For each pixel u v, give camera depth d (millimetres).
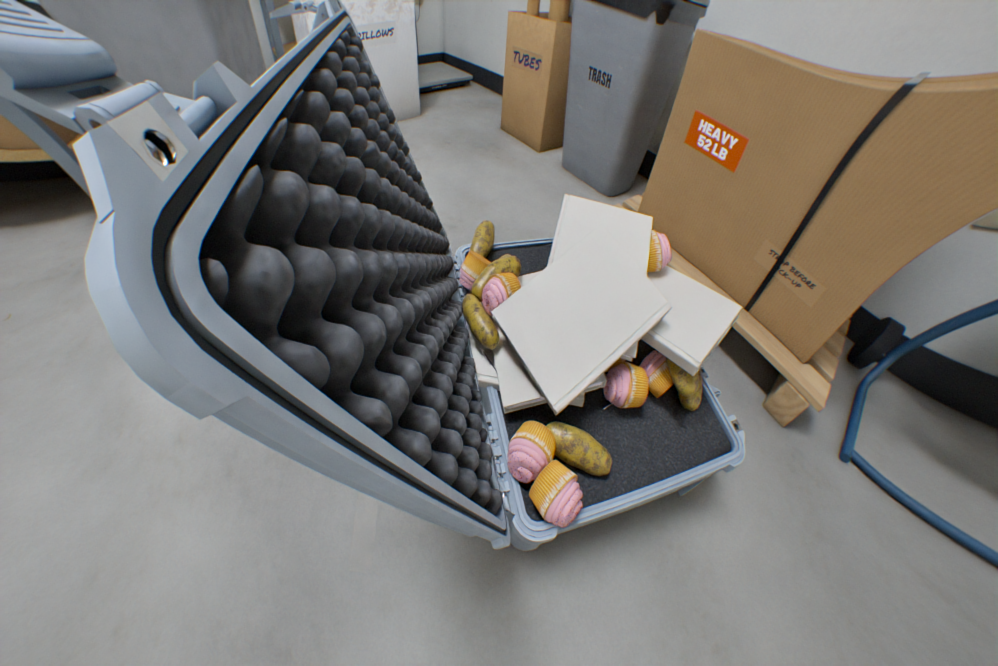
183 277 73
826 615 422
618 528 527
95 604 386
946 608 437
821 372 616
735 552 495
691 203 732
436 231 614
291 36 1563
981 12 530
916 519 515
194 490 508
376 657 404
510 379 459
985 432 647
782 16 700
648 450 449
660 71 867
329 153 195
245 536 478
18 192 1130
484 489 313
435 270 453
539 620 445
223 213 103
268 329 115
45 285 793
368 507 530
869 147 406
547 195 1155
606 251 462
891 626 417
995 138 340
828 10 633
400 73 1397
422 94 1816
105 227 57
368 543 496
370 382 187
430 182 1170
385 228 272
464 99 1778
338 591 451
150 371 64
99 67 85
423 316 324
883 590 444
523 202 1115
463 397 343
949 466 587
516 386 452
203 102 102
